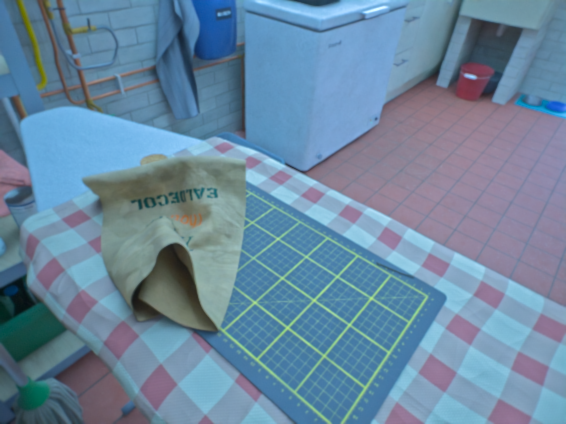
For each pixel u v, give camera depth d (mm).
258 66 2017
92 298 430
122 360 385
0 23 689
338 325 424
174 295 420
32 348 1180
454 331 432
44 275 459
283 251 507
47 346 1211
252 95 2150
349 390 369
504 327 440
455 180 2273
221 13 1854
